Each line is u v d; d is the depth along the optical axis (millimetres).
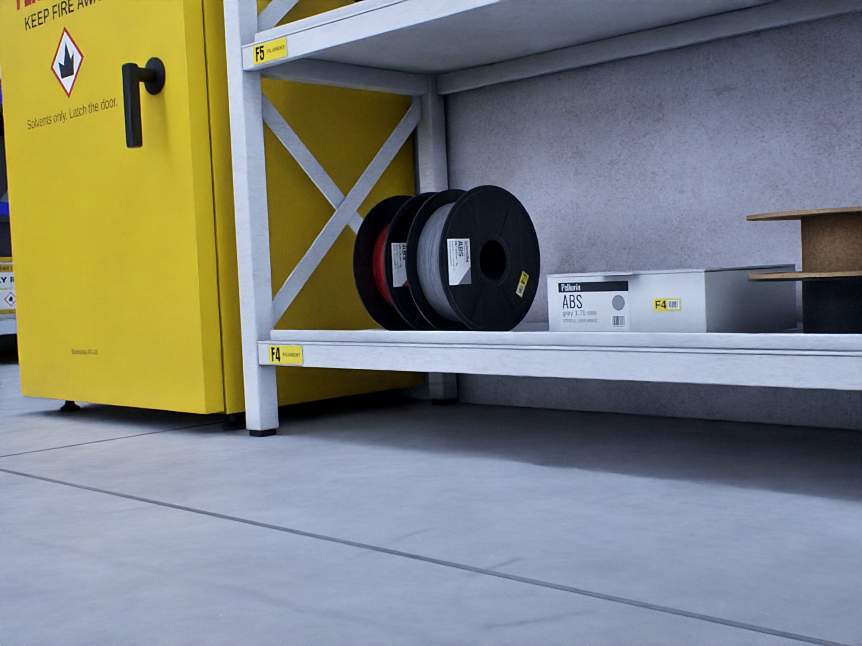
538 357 1217
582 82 1669
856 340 975
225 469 1330
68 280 1871
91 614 765
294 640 691
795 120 1438
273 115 1630
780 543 871
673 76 1559
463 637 682
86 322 1837
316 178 1689
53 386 1934
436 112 1842
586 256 1685
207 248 1612
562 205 1711
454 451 1386
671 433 1451
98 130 1769
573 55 1642
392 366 1382
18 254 1994
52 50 1856
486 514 1021
